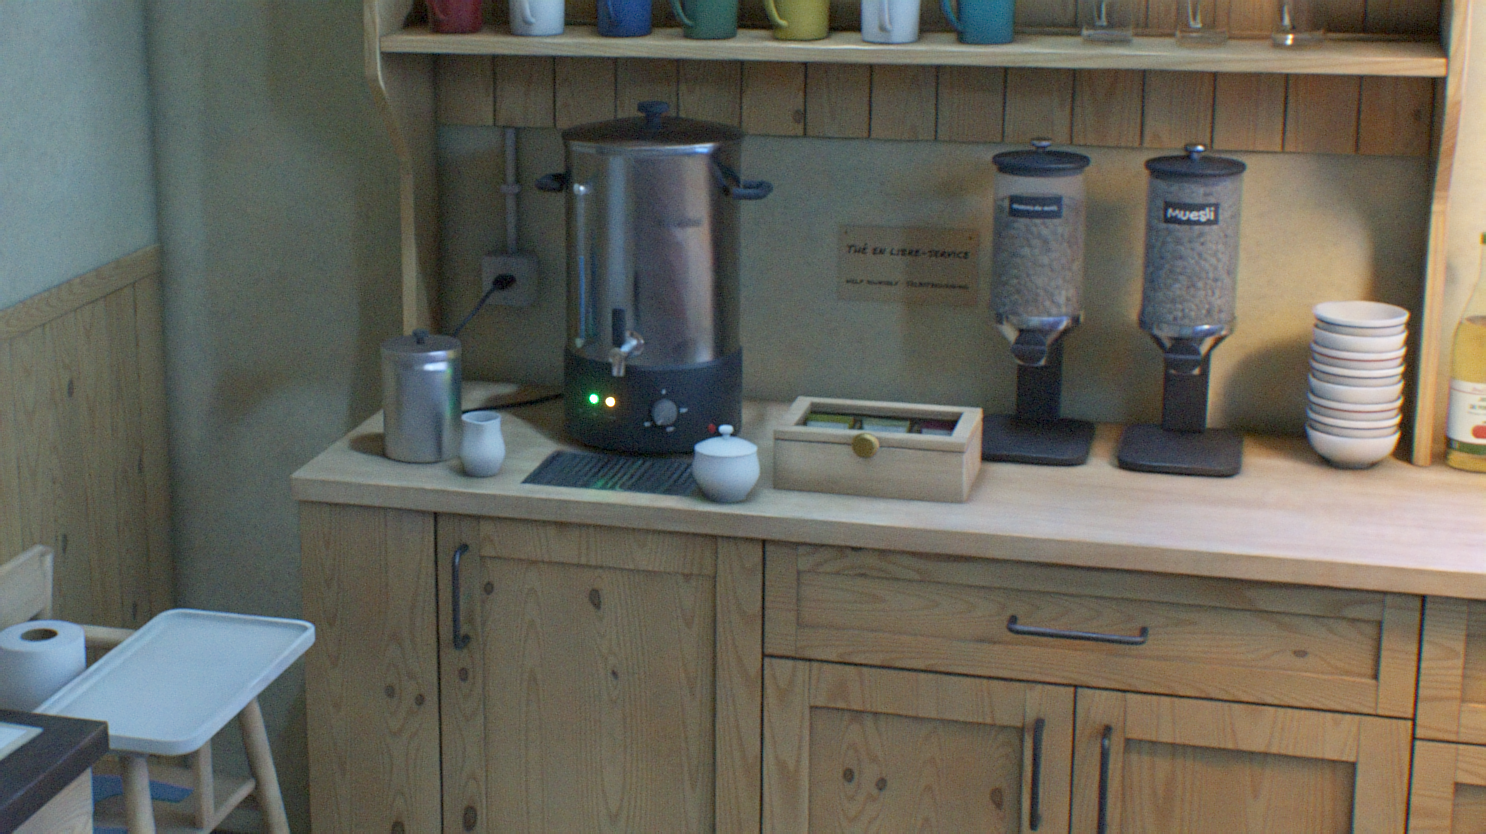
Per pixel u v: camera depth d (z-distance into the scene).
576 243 3.347
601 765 3.305
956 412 3.267
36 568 3.187
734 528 3.132
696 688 3.236
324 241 3.822
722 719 3.226
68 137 3.605
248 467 3.955
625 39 3.370
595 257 3.318
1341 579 2.909
